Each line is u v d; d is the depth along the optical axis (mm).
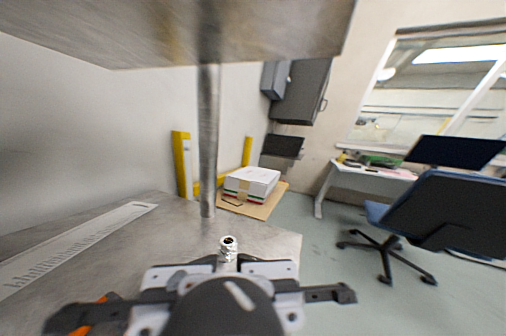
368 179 1589
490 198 520
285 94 1025
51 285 167
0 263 185
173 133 441
